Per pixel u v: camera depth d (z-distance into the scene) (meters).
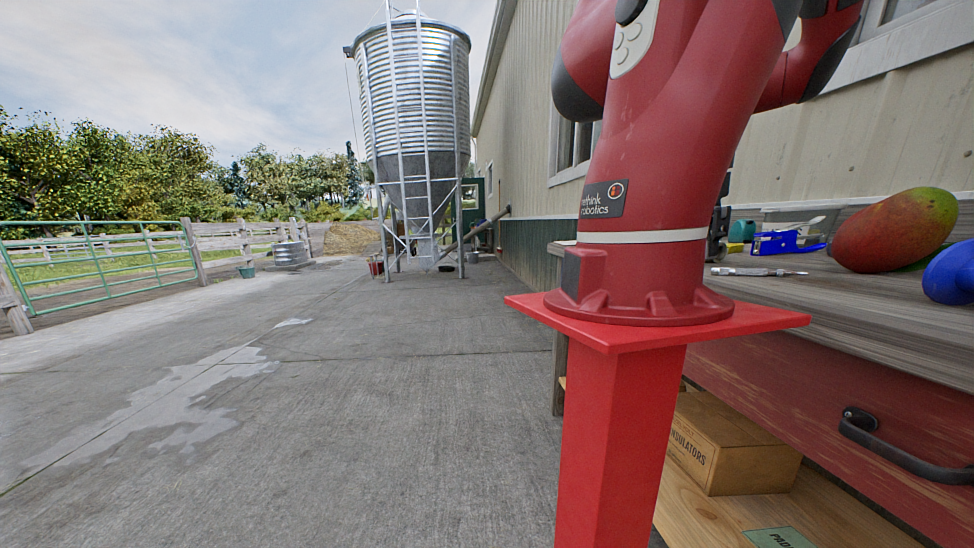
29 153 27.771
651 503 0.514
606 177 0.373
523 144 5.083
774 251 0.814
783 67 0.584
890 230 0.508
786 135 1.131
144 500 1.399
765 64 0.313
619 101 0.353
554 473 1.404
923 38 0.780
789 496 0.944
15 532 1.282
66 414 2.152
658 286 0.372
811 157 1.056
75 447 1.795
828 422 0.443
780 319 0.356
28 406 2.293
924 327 0.329
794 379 0.486
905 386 0.365
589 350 0.462
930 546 0.824
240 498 1.377
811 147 1.055
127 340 3.677
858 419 0.396
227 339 3.487
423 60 5.006
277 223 10.311
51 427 2.008
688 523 0.882
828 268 0.628
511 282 5.552
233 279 8.141
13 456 1.751
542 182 4.147
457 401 2.010
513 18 5.426
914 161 0.823
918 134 0.814
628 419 0.450
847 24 0.521
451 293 5.013
